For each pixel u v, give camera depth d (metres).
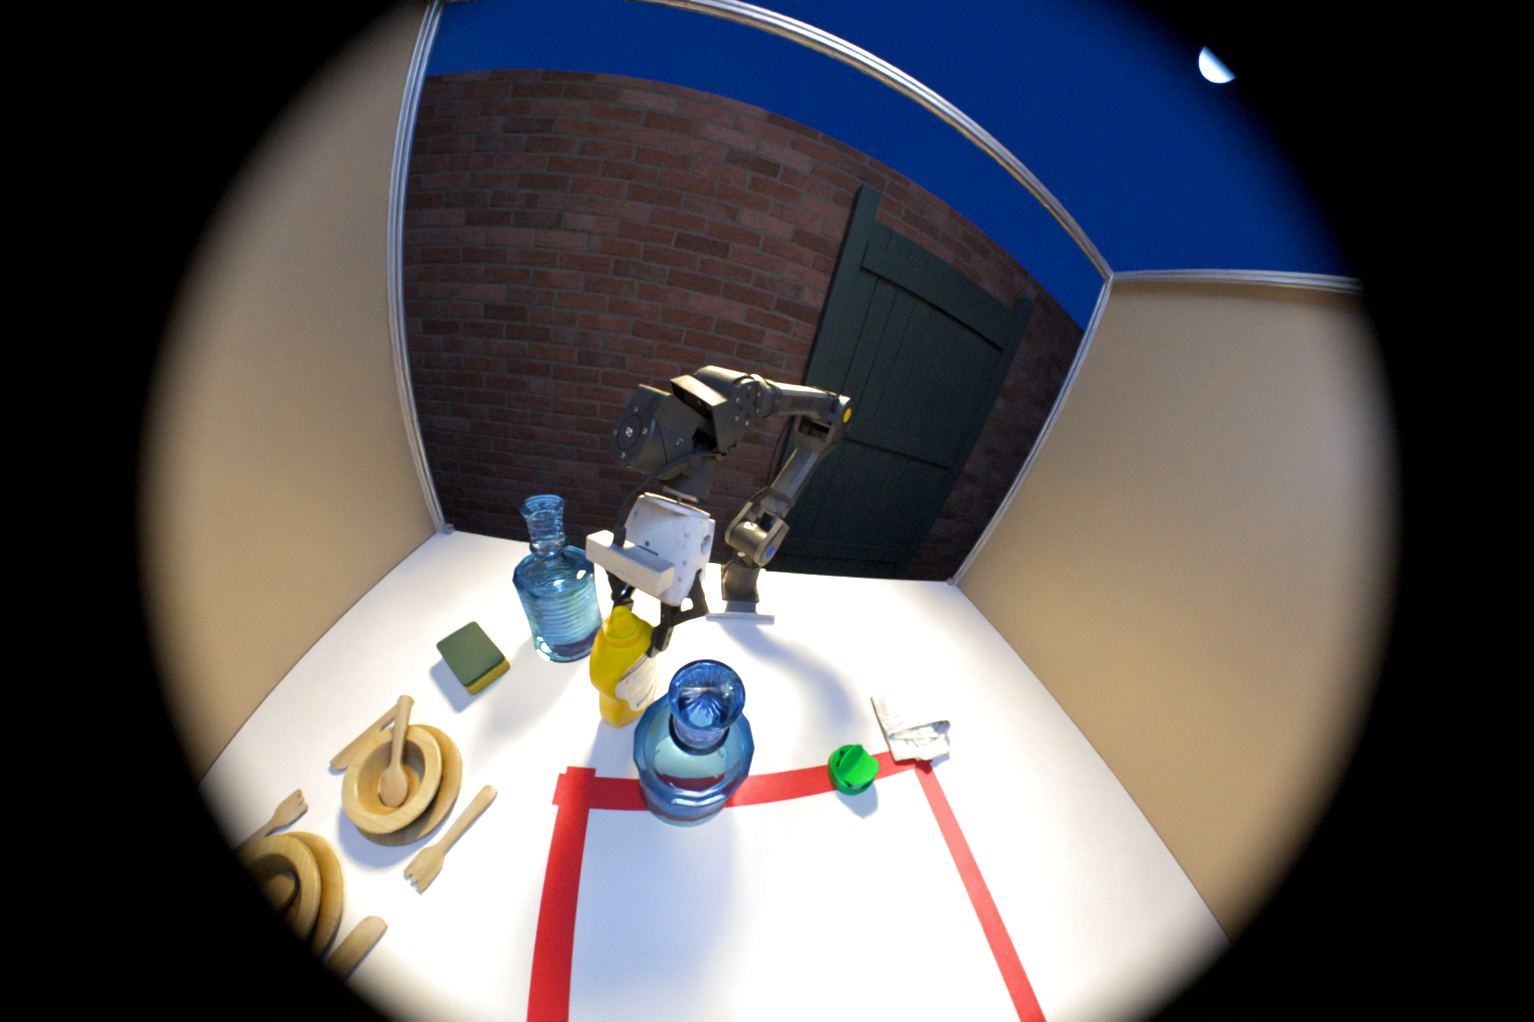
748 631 0.500
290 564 0.158
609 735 0.289
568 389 1.056
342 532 0.239
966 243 0.974
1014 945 0.120
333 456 0.214
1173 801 0.188
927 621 0.638
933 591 0.763
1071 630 0.476
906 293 1.055
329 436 0.204
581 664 0.356
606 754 0.268
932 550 2.022
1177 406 0.304
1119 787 0.275
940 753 0.341
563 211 0.705
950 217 0.909
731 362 1.141
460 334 0.819
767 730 0.350
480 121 0.421
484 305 0.795
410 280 0.638
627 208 0.754
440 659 0.272
